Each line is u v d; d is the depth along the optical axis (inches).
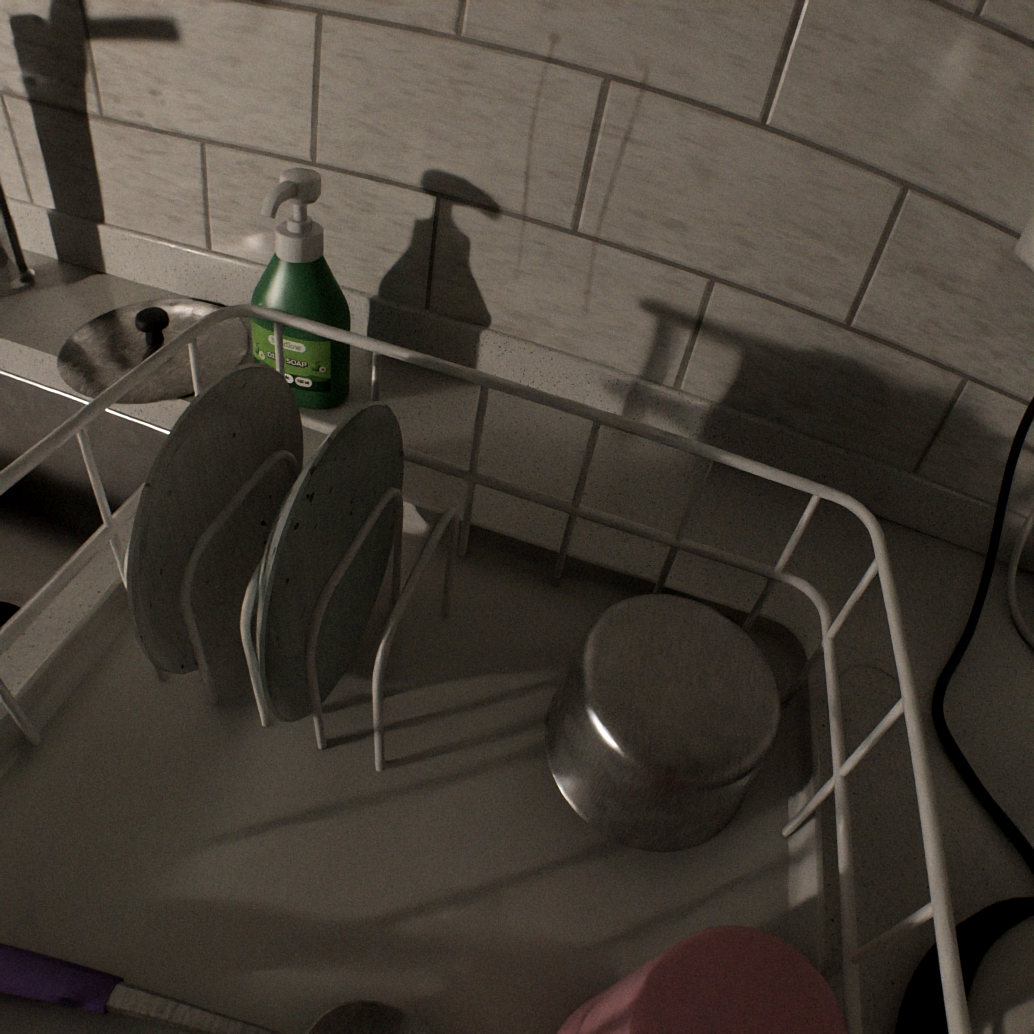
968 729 14.71
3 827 8.18
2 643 8.02
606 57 14.42
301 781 10.15
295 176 14.01
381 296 19.15
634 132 15.37
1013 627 18.02
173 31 15.23
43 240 19.50
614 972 9.19
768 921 10.27
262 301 15.66
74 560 9.29
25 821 8.32
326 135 16.50
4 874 7.79
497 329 19.18
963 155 14.07
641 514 17.59
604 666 10.81
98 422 17.42
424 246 18.02
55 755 9.11
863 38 13.11
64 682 9.90
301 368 16.49
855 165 14.80
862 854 11.76
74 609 11.23
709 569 16.68
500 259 17.91
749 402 19.11
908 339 17.06
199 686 10.78
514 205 16.95
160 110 16.58
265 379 10.58
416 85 15.44
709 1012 5.73
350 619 12.13
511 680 12.71
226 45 15.31
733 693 11.01
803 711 13.38
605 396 19.58
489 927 9.28
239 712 10.68
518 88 15.16
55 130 17.35
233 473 11.01
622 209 16.55
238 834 9.22
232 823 9.31
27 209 18.88
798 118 14.45
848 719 14.17
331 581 9.33
